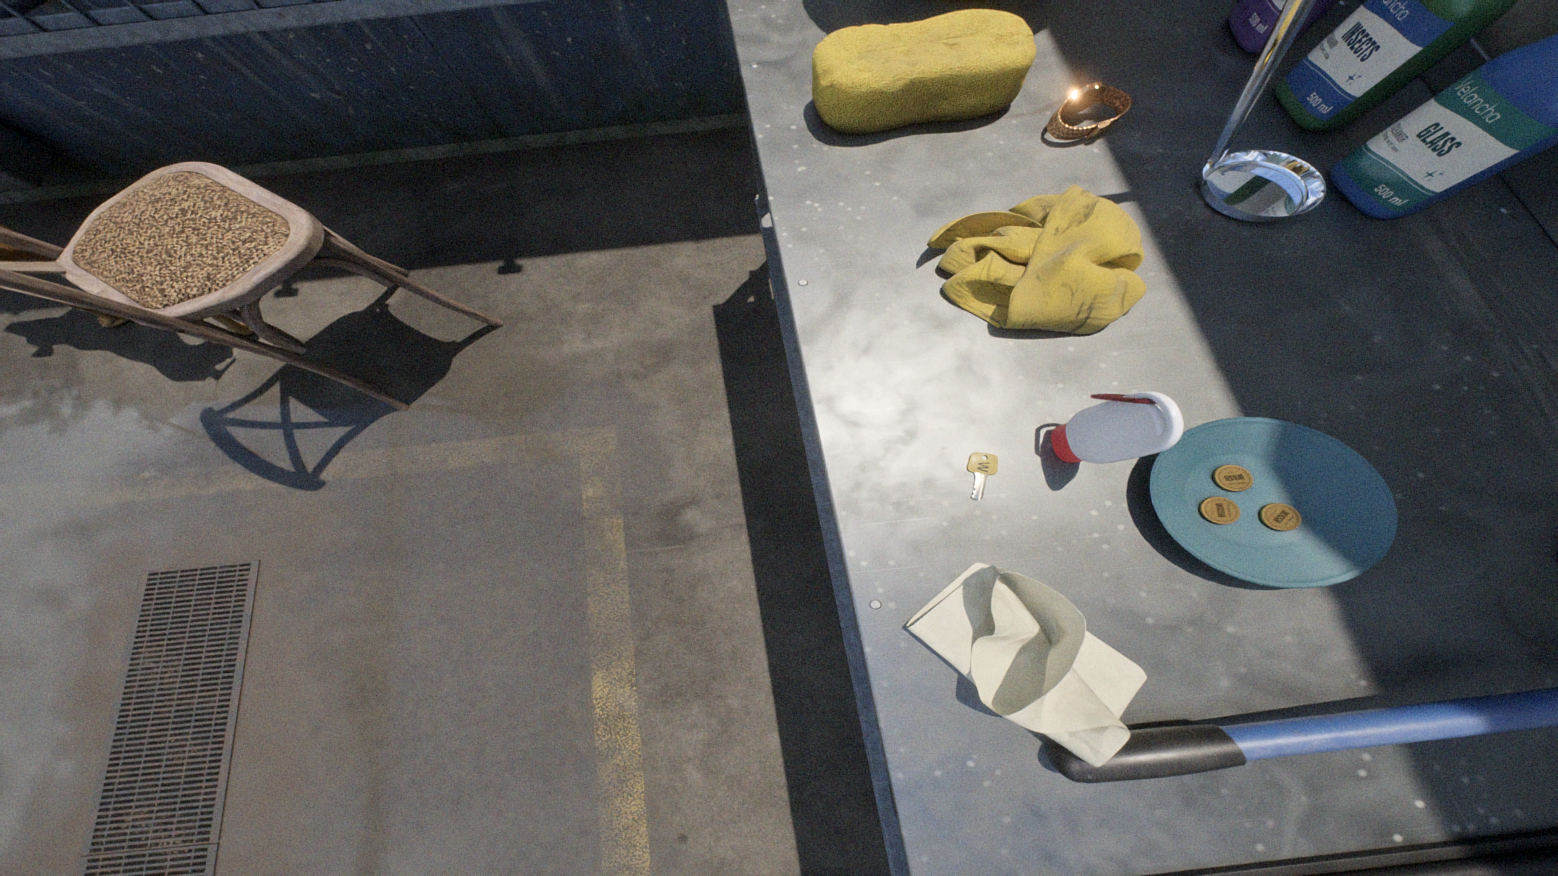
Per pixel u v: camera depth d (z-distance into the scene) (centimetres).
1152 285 38.2
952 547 32.8
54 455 121.0
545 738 98.3
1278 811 27.8
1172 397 35.4
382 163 145.9
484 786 96.2
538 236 136.0
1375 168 37.2
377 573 109.4
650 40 119.3
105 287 80.5
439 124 136.7
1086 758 25.7
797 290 39.3
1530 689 29.1
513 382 122.5
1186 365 36.1
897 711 30.0
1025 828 28.0
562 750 97.6
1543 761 28.1
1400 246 38.5
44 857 95.2
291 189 144.3
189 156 138.8
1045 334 37.3
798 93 45.7
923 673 30.6
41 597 110.5
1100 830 27.8
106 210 83.2
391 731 99.7
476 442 118.1
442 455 117.4
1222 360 36.1
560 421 118.9
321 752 99.0
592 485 113.8
